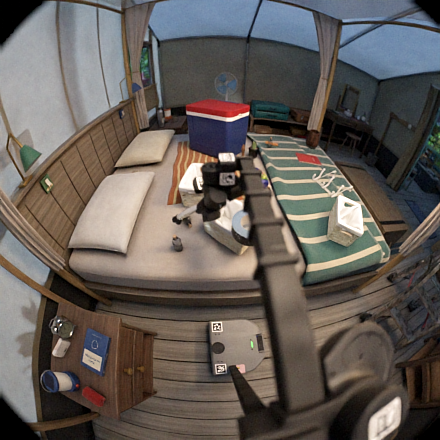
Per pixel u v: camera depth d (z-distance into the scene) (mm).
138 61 1001
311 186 1125
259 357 786
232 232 657
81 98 725
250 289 893
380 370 111
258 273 233
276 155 1372
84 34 411
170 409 616
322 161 1389
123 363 477
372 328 153
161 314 1064
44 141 523
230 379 801
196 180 505
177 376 790
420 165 2430
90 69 681
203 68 2078
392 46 739
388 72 1417
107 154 1095
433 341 555
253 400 214
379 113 2217
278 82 2287
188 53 1844
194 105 1080
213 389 749
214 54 1898
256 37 1666
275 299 190
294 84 2289
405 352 694
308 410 89
